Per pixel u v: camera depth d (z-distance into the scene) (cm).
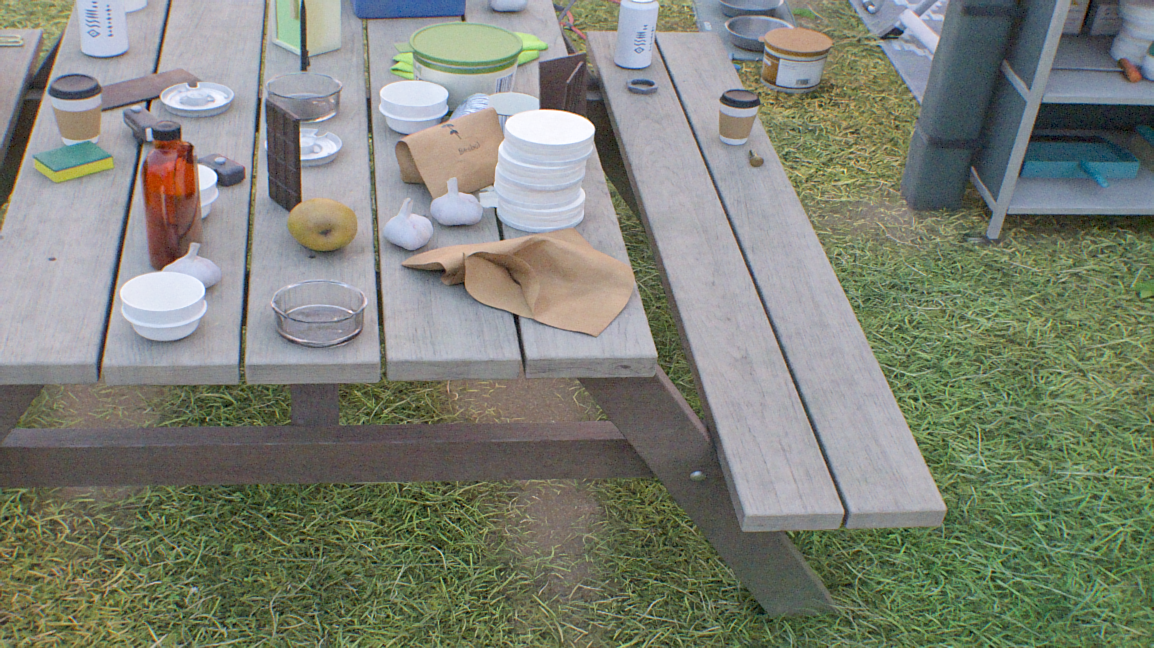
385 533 266.1
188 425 287.4
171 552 259.7
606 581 259.0
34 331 190.7
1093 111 380.8
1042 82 328.8
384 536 266.6
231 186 221.2
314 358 189.5
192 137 232.2
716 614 254.2
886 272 343.6
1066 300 337.3
